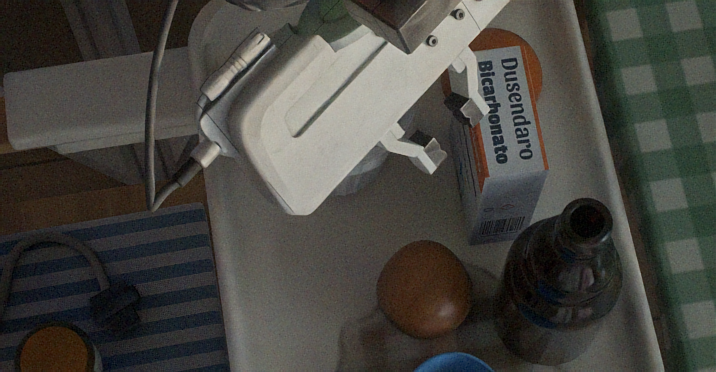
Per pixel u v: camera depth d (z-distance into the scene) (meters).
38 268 1.142
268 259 0.969
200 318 1.127
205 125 0.713
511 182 0.866
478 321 0.953
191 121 1.012
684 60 1.023
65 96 1.006
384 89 0.743
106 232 1.153
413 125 1.006
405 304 0.897
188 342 1.120
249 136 0.712
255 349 0.947
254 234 0.976
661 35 1.030
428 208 0.983
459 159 0.960
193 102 1.005
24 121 0.999
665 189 0.987
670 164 0.994
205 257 1.146
